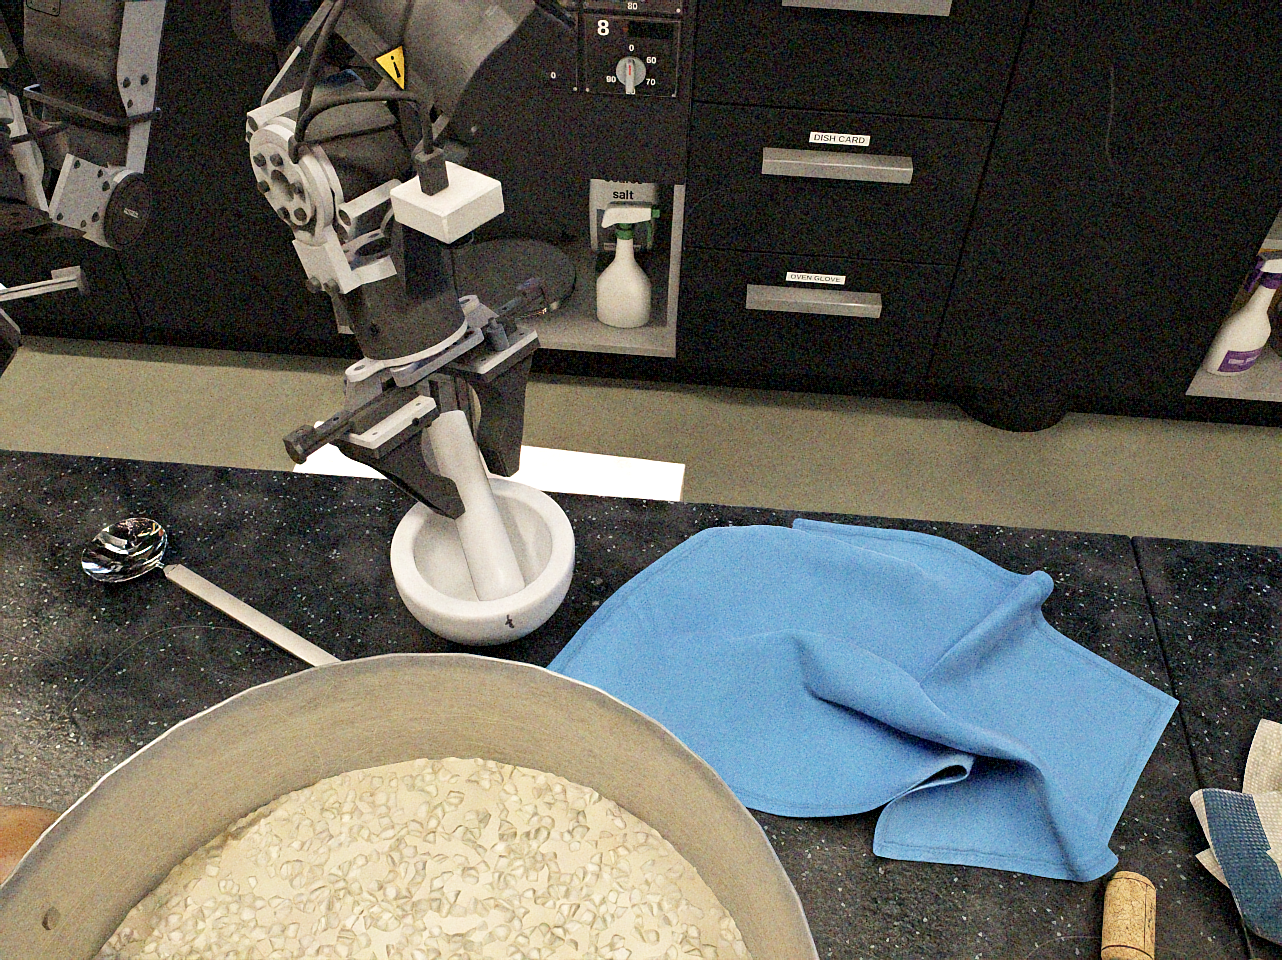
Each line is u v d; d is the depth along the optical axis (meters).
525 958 0.470
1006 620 0.632
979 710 0.632
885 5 1.484
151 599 0.673
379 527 0.716
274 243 1.880
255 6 0.711
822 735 0.624
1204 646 0.674
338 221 0.528
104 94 0.754
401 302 0.557
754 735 0.619
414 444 0.592
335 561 0.696
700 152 1.699
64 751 0.604
